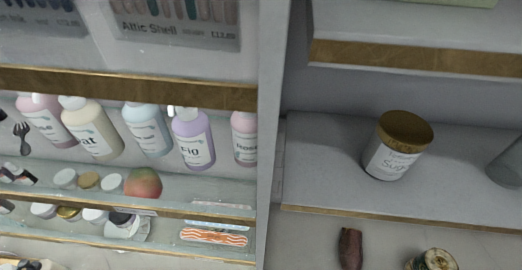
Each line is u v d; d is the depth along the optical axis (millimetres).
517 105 474
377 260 748
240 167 716
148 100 214
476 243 791
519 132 513
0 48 481
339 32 178
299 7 380
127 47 450
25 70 203
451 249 776
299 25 401
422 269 652
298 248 764
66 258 862
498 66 184
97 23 420
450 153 469
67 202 419
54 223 943
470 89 458
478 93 463
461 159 460
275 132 223
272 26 150
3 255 844
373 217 396
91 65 490
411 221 393
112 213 637
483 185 423
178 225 952
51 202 426
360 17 196
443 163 452
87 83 207
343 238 755
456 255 765
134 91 208
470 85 452
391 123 375
